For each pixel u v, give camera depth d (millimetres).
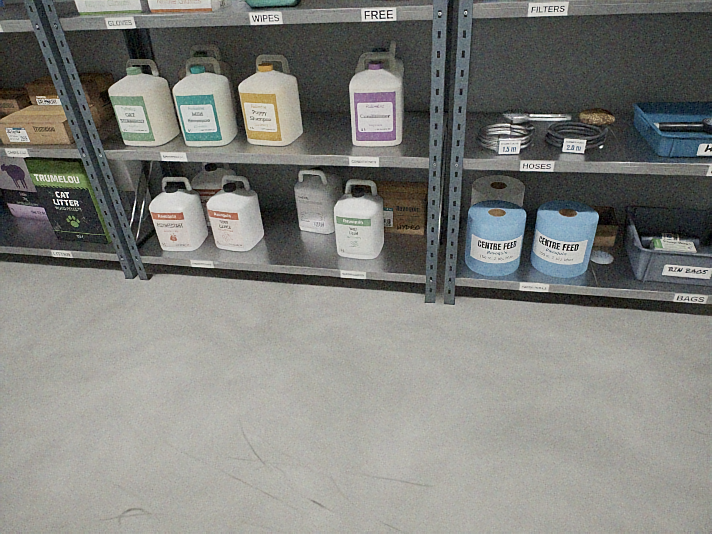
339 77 1959
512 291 1918
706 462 1296
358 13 1396
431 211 1680
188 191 2033
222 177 2016
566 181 2004
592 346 1657
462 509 1232
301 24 1880
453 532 1188
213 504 1280
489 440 1387
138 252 2044
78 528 1249
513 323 1770
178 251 2065
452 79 1880
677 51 1688
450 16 1752
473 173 2063
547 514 1210
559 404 1473
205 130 1737
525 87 1844
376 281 2021
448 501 1251
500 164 1549
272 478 1331
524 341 1694
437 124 1517
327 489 1296
